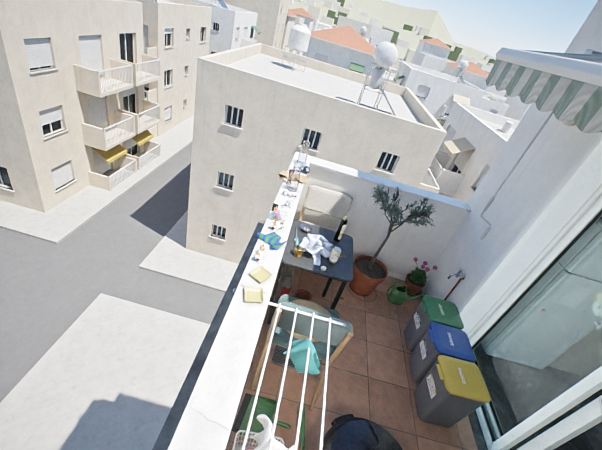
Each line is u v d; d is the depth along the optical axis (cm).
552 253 214.9
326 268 222.4
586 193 196.3
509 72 162.3
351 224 321.2
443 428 225.1
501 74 169.8
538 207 212.2
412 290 326.6
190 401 103.6
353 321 284.9
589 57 158.8
